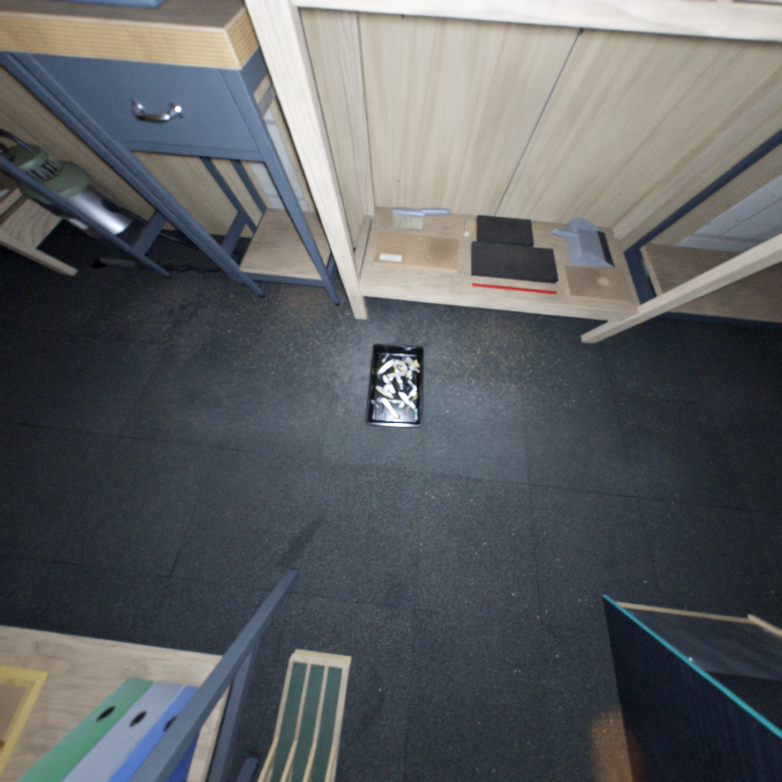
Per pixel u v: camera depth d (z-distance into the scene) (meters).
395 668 0.587
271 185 0.844
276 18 0.258
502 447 0.784
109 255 1.053
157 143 0.458
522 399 0.846
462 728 0.552
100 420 0.792
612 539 0.695
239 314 0.954
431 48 0.504
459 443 0.786
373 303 0.985
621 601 0.643
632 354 0.920
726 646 0.507
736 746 0.374
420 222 0.821
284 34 0.268
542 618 0.627
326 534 0.686
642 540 0.695
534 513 0.716
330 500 0.718
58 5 0.311
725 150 0.588
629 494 0.739
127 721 0.362
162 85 0.364
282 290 1.001
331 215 0.494
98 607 0.619
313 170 0.409
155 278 1.012
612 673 0.591
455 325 0.953
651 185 0.710
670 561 0.678
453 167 0.722
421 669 0.587
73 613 0.613
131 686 0.407
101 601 0.623
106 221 0.895
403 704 0.564
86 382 0.839
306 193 0.858
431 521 0.703
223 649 0.594
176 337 0.911
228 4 0.323
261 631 0.471
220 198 0.918
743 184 0.681
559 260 0.789
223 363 0.875
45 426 0.782
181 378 0.851
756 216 0.763
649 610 0.600
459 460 0.767
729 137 0.564
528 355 0.910
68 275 1.009
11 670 0.417
